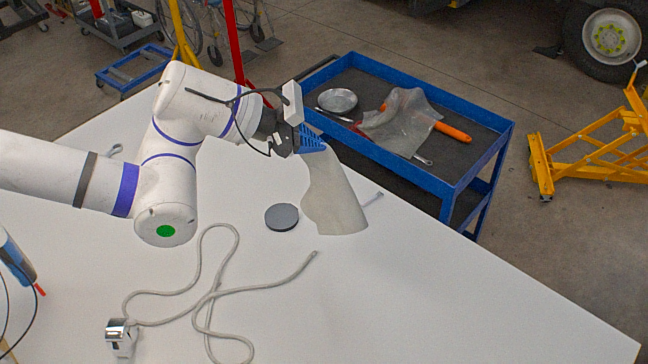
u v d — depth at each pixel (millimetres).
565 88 3206
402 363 1048
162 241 733
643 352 1814
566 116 2978
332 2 4303
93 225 1388
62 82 3587
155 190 711
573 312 1103
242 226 1362
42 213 1432
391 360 1055
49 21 4479
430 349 1068
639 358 1798
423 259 1250
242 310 1168
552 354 1031
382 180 1998
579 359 1015
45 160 640
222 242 1324
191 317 1149
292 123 796
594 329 1065
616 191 2485
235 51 2321
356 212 974
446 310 1138
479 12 4078
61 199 667
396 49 3642
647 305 1971
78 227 1384
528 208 2438
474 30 3835
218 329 1132
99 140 1679
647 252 2179
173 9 2629
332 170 927
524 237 2305
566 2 4237
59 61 3843
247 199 1436
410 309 1147
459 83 3281
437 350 1065
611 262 2157
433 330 1102
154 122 789
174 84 729
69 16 4515
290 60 3589
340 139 1685
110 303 1192
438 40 3725
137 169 719
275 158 1560
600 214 2376
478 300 1151
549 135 2848
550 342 1053
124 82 3512
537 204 2454
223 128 784
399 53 3597
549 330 1076
